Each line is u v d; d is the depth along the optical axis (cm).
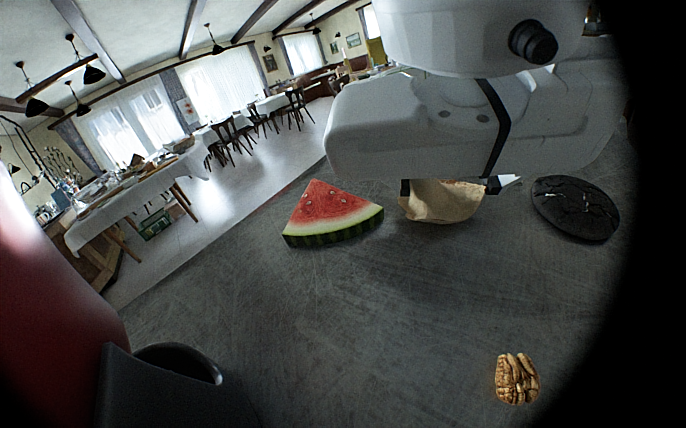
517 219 11.3
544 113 5.2
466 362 6.4
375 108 9.9
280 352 11.4
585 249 5.8
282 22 474.9
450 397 5.4
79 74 213.3
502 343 6.0
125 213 138.4
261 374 10.3
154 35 249.4
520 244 9.7
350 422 6.4
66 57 157.0
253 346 12.3
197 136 330.5
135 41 233.6
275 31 517.1
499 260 9.9
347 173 15.2
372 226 18.0
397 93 9.7
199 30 317.3
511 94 6.2
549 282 6.5
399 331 9.9
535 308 6.1
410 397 6.4
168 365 10.3
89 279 121.7
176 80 392.2
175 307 17.6
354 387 8.0
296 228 19.9
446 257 12.5
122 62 272.7
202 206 226.0
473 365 6.1
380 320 11.0
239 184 242.6
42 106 136.1
